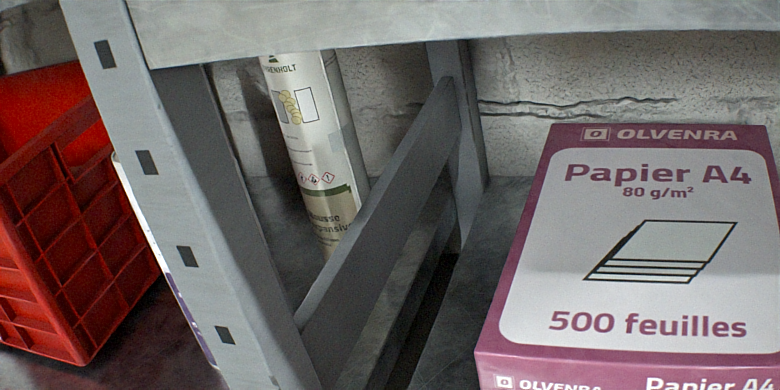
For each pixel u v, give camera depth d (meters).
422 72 0.712
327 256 0.632
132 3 0.227
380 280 0.485
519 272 0.440
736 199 0.450
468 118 0.680
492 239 0.648
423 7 0.194
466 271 0.614
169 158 0.261
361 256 0.454
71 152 0.839
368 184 0.615
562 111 0.684
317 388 0.368
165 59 0.236
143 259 0.682
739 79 0.596
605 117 0.671
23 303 0.574
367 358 0.542
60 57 0.875
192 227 0.279
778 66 0.573
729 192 0.459
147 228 0.485
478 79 0.696
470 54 0.683
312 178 0.581
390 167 0.523
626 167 0.519
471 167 0.711
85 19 0.235
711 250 0.411
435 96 0.623
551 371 0.372
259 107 0.809
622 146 0.549
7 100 0.828
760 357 0.323
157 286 0.691
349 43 0.209
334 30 0.208
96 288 0.612
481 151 0.717
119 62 0.242
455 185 0.731
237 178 0.300
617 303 0.393
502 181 0.734
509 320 0.403
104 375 0.577
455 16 0.193
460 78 0.657
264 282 0.320
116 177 0.632
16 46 0.895
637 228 0.450
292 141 0.568
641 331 0.368
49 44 0.868
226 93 0.813
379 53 0.716
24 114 0.831
